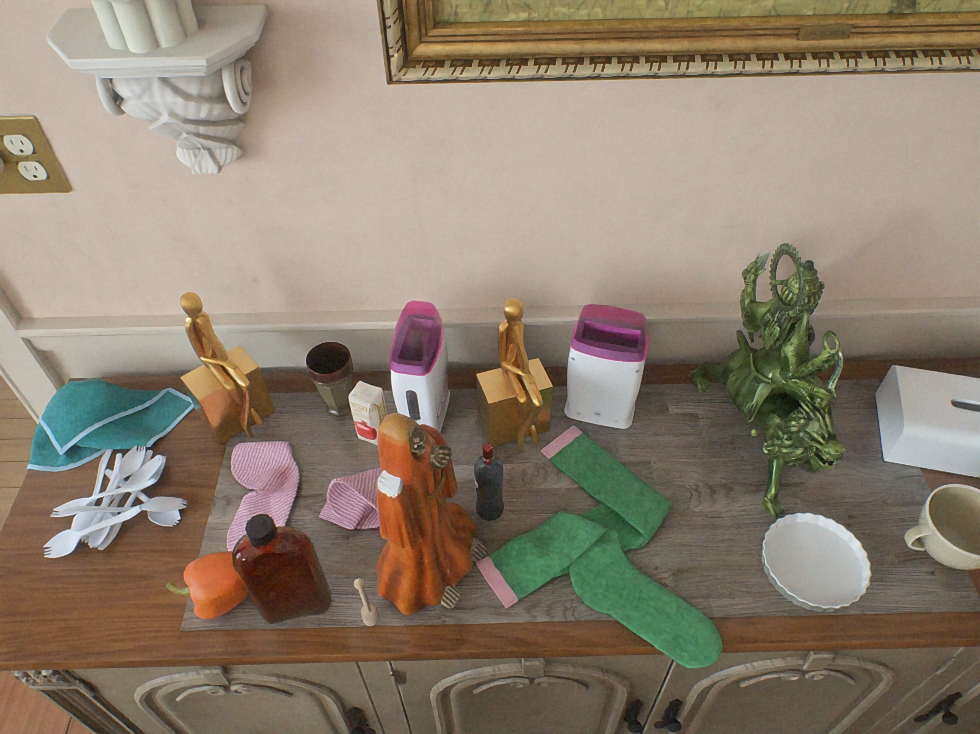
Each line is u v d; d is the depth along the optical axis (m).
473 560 1.065
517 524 1.106
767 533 1.068
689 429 1.214
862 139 1.017
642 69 0.881
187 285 1.185
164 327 1.213
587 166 1.039
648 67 0.882
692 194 1.077
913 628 1.002
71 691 1.148
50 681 1.096
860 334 1.299
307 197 1.068
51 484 1.163
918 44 0.887
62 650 0.995
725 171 1.050
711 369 1.223
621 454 1.184
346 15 0.881
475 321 1.216
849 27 0.875
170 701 1.193
